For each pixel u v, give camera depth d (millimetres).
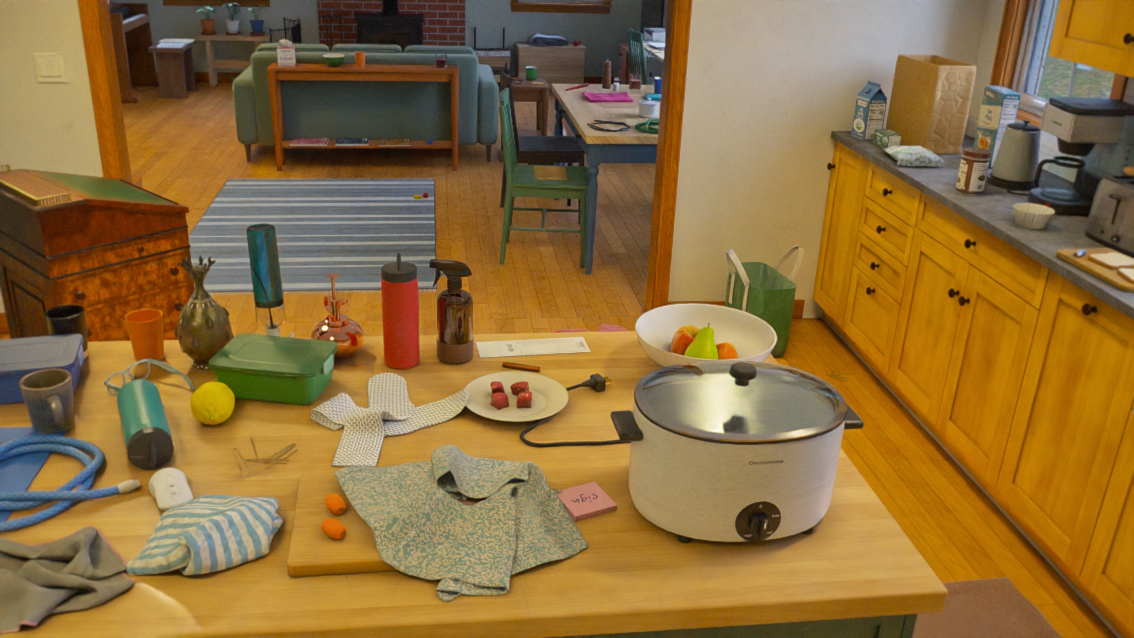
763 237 4529
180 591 1342
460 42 10189
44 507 1511
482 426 1798
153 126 8074
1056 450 2850
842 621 1437
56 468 1614
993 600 2797
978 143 3910
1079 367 2740
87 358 1997
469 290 4907
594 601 1356
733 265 4311
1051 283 2848
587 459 1704
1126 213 2849
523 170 5337
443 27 10108
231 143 7608
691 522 1464
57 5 3758
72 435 1714
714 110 4259
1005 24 4062
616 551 1463
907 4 4180
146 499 1542
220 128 8080
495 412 1835
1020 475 3032
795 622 1426
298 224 5773
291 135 7022
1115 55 2950
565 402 1854
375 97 6993
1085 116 3093
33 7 3749
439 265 1974
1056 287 2825
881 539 1513
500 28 10213
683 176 4362
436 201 6328
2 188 3279
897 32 4223
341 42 9735
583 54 10018
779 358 4289
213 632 1271
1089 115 3096
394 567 1375
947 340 3443
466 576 1367
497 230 5815
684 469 1435
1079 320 2737
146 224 3396
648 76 8629
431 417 1812
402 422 1792
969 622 2706
